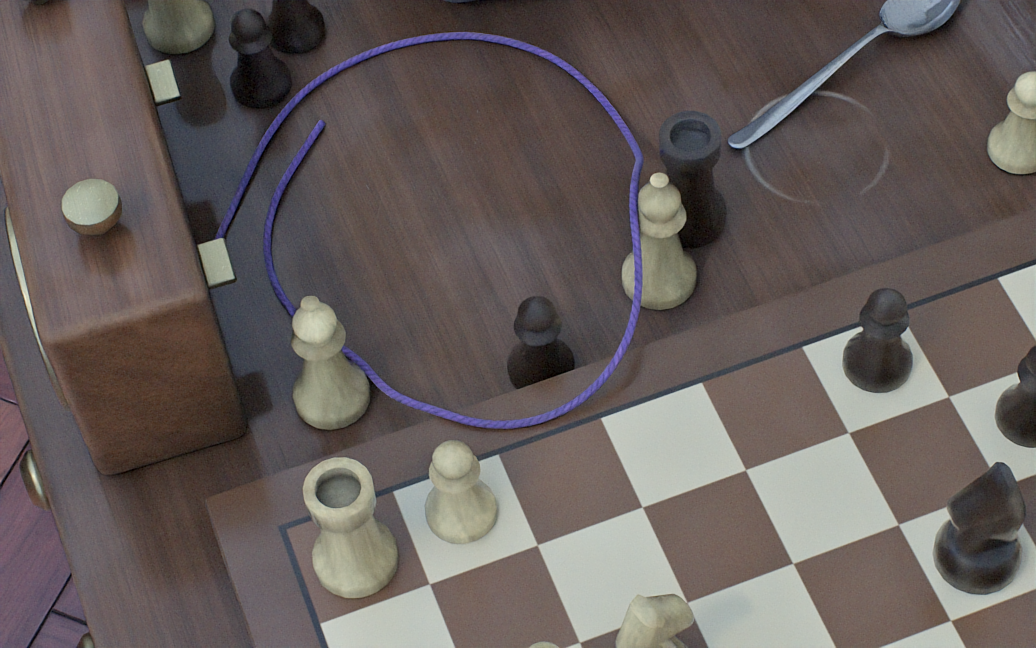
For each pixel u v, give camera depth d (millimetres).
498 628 663
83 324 646
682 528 679
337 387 710
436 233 764
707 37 807
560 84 799
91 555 701
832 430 695
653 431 699
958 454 688
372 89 802
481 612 667
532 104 794
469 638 662
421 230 766
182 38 811
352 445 718
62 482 717
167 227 663
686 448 695
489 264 756
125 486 714
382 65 808
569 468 693
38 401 735
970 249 731
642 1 819
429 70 806
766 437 695
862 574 667
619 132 785
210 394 692
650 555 674
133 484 715
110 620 688
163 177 674
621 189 771
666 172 738
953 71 792
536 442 699
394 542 675
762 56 801
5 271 765
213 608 688
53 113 690
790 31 807
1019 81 740
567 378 712
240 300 753
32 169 678
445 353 737
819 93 790
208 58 815
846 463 688
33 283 655
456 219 767
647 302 738
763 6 814
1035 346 665
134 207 668
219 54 816
